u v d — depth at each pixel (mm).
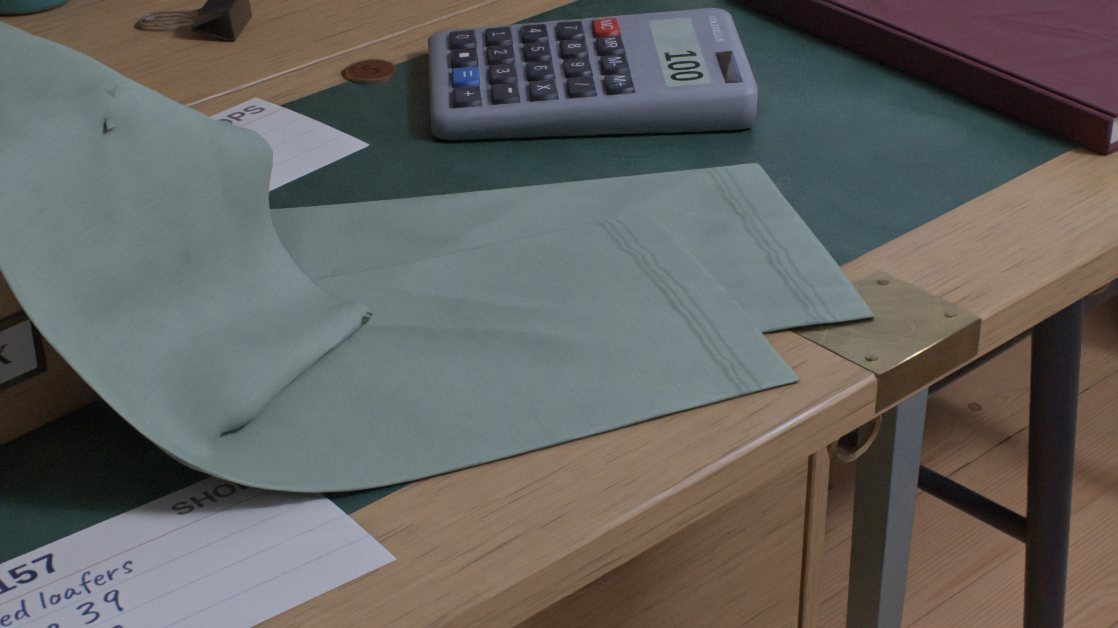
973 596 1805
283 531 657
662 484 681
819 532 1460
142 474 687
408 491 678
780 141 903
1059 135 905
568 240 816
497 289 783
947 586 1817
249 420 702
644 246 812
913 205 850
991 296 786
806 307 775
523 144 902
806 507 1445
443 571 641
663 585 1355
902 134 909
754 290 786
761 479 712
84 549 651
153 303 700
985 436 2021
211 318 719
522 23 1020
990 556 1854
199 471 688
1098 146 890
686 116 904
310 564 643
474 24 1020
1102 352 2155
